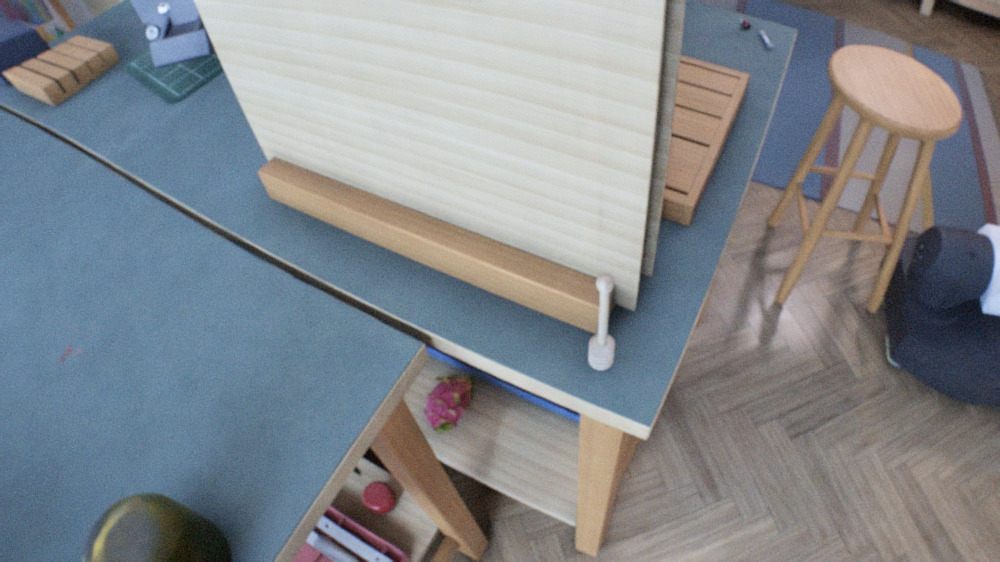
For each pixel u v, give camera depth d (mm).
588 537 922
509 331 494
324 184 562
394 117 441
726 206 583
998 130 1900
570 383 460
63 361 467
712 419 1218
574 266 482
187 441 420
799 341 1335
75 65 823
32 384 449
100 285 533
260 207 602
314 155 550
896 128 943
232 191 622
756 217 1603
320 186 561
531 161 406
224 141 687
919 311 1149
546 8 302
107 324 498
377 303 515
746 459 1151
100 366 465
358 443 434
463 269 514
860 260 1489
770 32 823
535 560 1032
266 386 458
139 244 572
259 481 402
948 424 1150
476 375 1043
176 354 477
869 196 1391
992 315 1148
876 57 1089
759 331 1359
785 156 1762
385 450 566
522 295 499
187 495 388
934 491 1049
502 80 359
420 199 517
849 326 1353
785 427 1192
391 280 532
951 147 1808
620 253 439
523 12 311
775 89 720
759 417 1213
